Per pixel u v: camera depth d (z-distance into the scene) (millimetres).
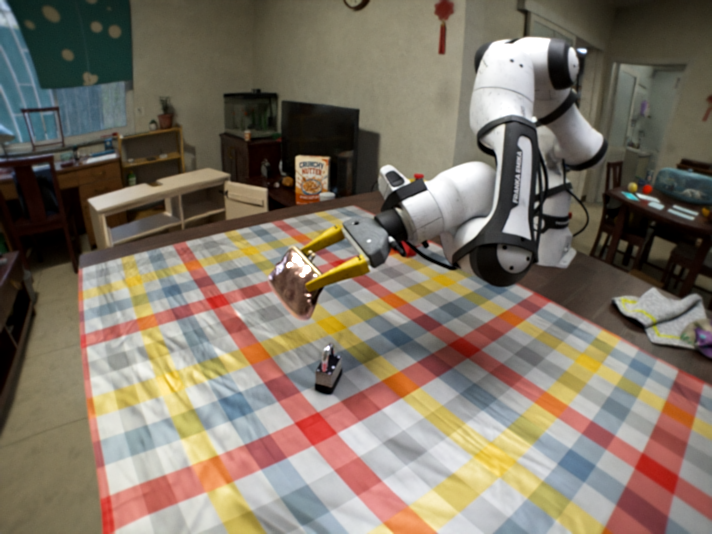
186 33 2961
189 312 727
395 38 1910
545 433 486
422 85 1859
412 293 838
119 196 1955
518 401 550
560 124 795
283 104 2716
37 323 1835
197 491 384
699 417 483
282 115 2765
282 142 2859
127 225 2156
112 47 2577
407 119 2013
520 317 764
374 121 2237
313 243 627
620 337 694
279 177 3023
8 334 1433
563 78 591
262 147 3064
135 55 2771
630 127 4961
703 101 3267
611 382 573
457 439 487
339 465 446
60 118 2619
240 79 3492
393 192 577
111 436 431
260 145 3036
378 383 588
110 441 423
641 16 3503
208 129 3519
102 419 454
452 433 497
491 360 641
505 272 514
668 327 704
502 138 540
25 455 1119
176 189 2104
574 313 779
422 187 575
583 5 3216
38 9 2211
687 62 3288
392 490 414
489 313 776
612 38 3816
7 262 1617
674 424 472
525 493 397
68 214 2393
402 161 2129
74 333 1809
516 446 470
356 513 382
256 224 1163
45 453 1133
